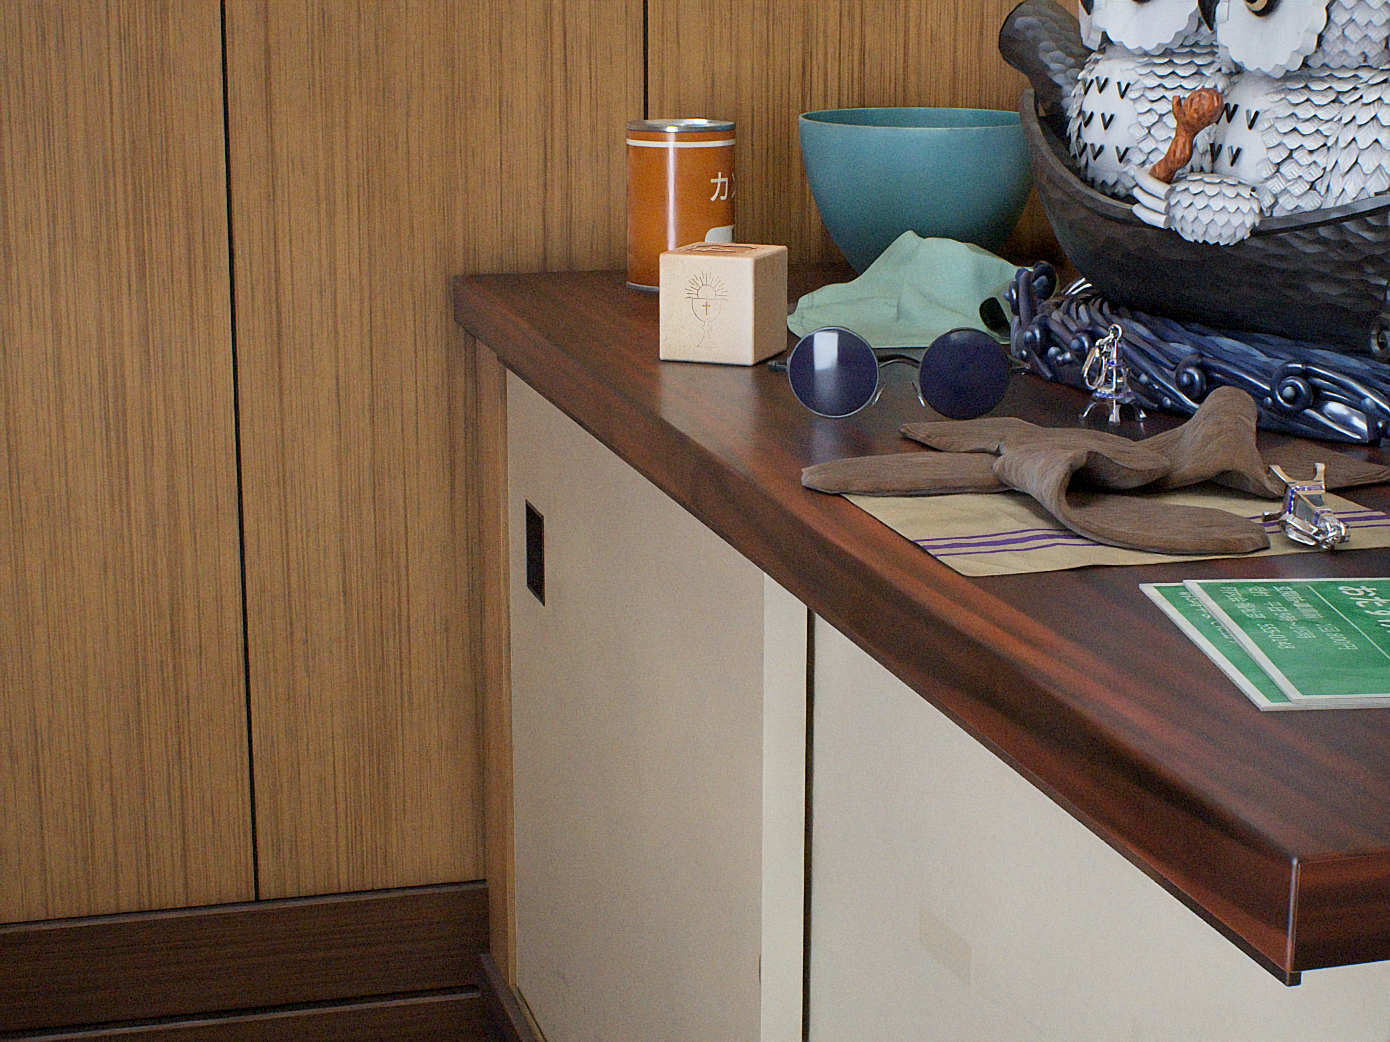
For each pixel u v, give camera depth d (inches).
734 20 77.84
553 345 64.17
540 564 73.41
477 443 78.52
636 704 61.76
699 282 60.85
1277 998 33.47
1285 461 48.47
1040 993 41.34
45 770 77.05
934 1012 46.23
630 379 59.13
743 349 60.81
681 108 77.99
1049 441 46.90
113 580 76.38
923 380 53.92
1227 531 42.82
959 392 53.99
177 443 76.03
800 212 79.72
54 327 74.32
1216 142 53.62
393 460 77.92
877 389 57.88
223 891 79.39
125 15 72.97
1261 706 33.97
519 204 77.27
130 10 72.98
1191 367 53.81
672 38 77.44
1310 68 51.66
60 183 73.49
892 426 53.55
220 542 77.02
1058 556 42.20
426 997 81.03
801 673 51.48
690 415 54.73
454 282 76.88
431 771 80.39
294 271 75.87
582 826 68.44
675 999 59.82
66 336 74.47
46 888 77.84
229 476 76.66
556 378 63.95
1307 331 53.07
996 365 53.94
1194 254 53.83
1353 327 51.94
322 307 76.33
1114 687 35.04
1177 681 35.32
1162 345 55.19
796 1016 53.12
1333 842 29.01
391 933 80.66
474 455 78.57
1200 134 55.84
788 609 51.11
